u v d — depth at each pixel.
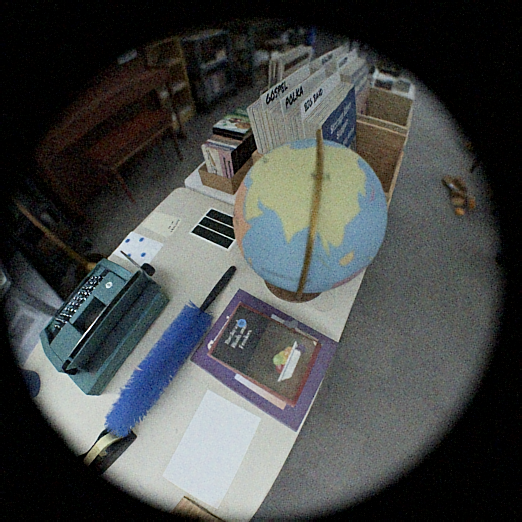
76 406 0.496
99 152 1.546
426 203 1.730
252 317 0.512
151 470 0.427
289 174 0.318
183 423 0.476
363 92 0.794
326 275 0.355
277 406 0.459
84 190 1.908
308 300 0.596
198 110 2.770
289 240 0.327
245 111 0.806
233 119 0.778
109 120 1.821
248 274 0.656
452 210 1.681
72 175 1.761
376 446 0.976
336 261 0.335
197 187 0.861
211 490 0.405
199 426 0.472
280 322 0.548
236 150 0.738
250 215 0.356
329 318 0.576
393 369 1.150
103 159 1.486
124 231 1.772
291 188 0.314
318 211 0.297
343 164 0.314
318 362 0.497
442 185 1.834
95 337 0.449
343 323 0.567
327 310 0.587
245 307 0.548
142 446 0.453
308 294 0.596
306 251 0.317
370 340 1.239
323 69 0.595
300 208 0.310
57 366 0.463
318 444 1.008
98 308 0.576
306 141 0.350
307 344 0.475
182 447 0.451
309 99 0.484
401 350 1.195
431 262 1.456
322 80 0.609
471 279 1.369
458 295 1.323
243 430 0.464
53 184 1.459
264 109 0.509
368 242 0.335
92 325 0.493
